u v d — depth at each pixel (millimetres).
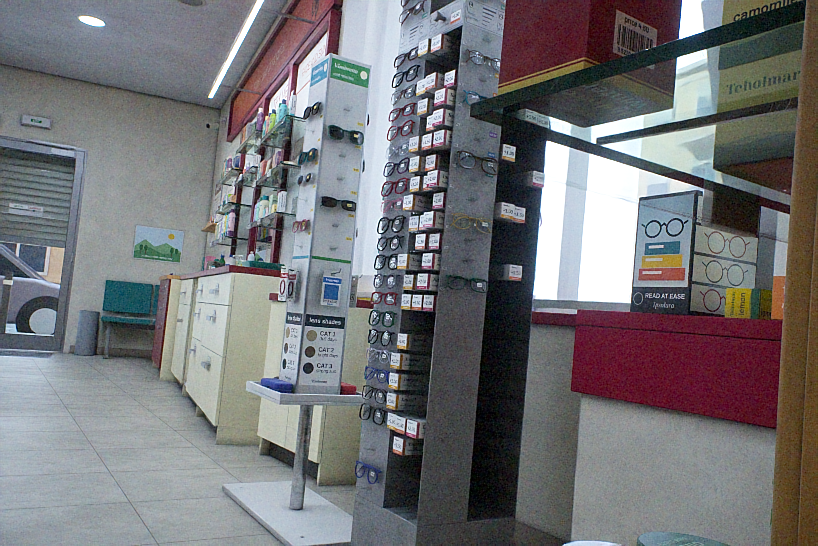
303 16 4676
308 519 2365
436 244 1833
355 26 3547
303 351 2413
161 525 2243
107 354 7754
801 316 152
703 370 1490
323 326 2451
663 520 1551
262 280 3671
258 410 3652
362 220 3281
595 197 2158
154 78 7615
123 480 2739
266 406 3368
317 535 2207
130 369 6744
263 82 5843
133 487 2652
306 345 2419
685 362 1526
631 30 381
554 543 2202
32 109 7777
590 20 362
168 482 2765
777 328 1376
